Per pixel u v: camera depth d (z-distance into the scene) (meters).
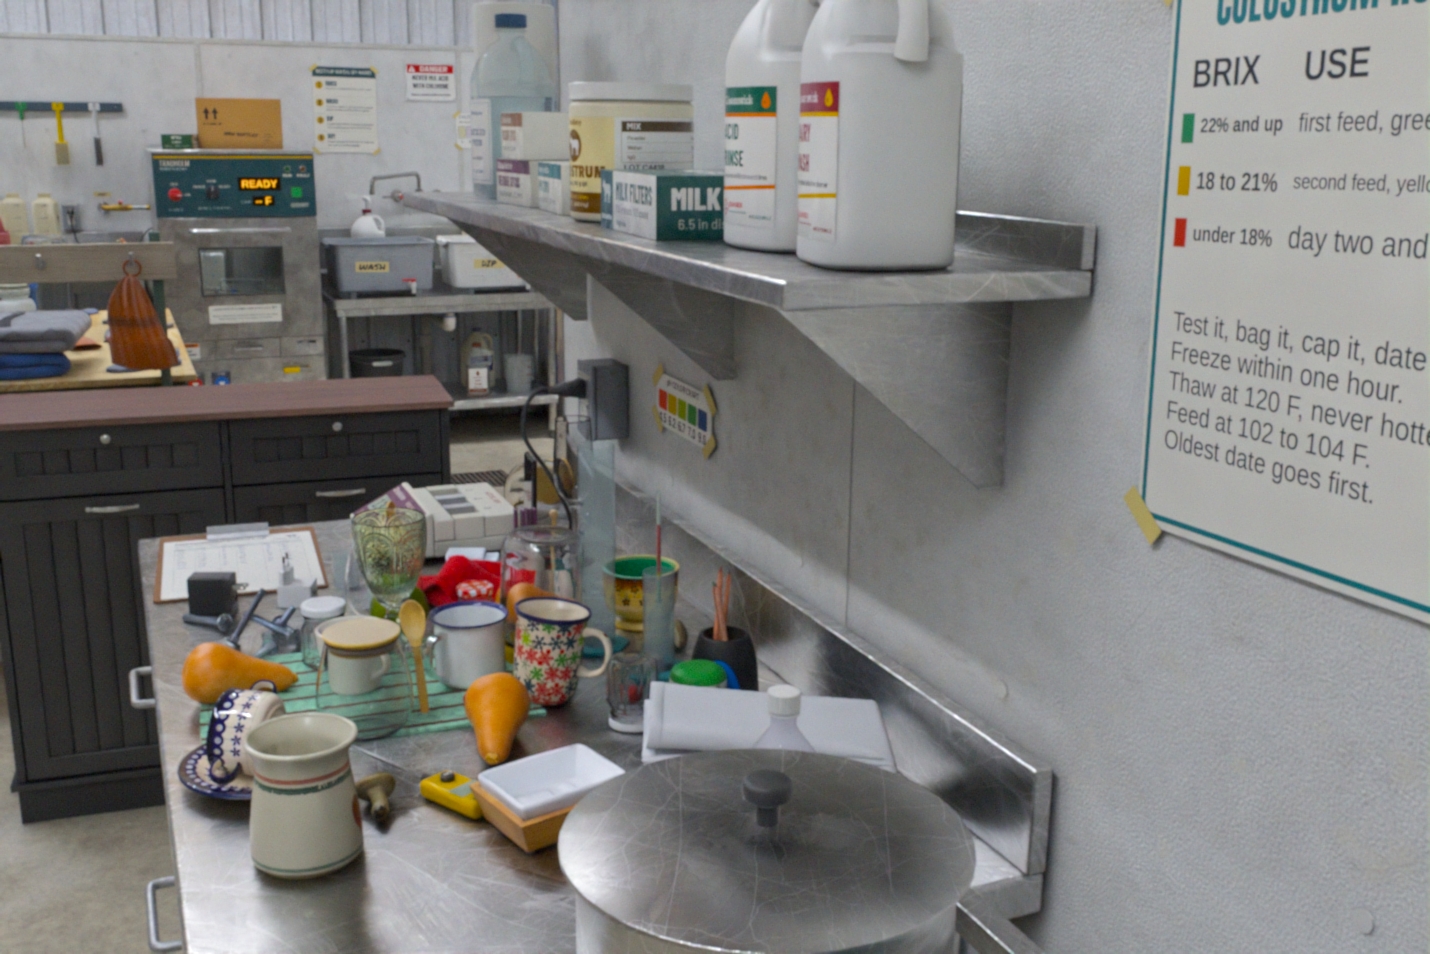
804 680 1.597
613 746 1.468
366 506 2.210
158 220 5.977
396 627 1.474
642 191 1.359
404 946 1.108
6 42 6.236
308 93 6.777
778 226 1.198
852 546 1.519
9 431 2.916
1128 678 1.113
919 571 1.395
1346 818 0.922
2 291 4.027
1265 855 0.992
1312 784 0.946
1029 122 1.167
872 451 1.460
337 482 3.157
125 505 3.024
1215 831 1.037
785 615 1.629
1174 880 1.084
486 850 1.256
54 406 3.068
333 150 6.879
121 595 3.072
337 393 3.248
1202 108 0.977
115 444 2.988
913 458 1.386
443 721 1.515
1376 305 0.858
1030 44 1.157
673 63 1.859
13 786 3.076
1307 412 0.915
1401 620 0.868
